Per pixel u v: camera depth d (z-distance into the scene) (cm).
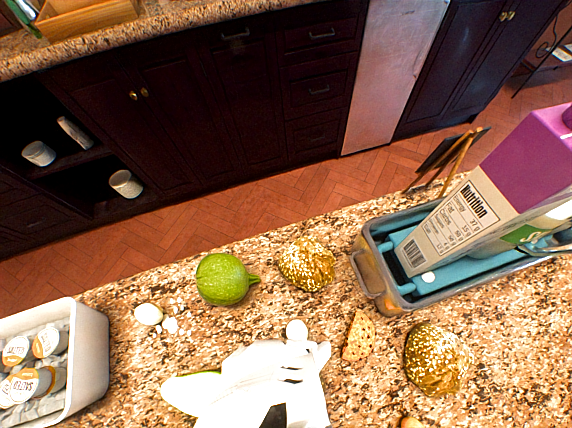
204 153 120.0
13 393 20.4
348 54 97.8
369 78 111.8
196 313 30.6
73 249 141.7
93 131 90.5
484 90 144.2
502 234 19.4
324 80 105.5
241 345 28.8
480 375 26.8
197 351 28.7
